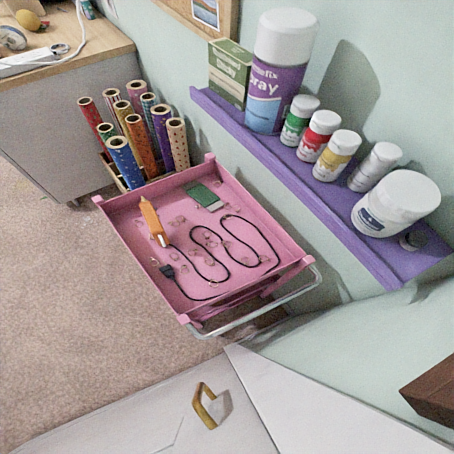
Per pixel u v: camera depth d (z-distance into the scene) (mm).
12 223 1577
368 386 215
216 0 450
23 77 818
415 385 145
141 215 827
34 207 1619
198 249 792
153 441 360
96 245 1538
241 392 429
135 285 1461
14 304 1401
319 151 417
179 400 613
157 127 946
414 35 270
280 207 811
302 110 378
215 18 483
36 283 1448
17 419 1192
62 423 1193
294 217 779
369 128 400
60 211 1612
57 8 951
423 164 363
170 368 1310
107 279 1469
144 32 780
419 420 141
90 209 1620
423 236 383
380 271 378
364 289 697
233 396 425
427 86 293
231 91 468
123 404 1008
